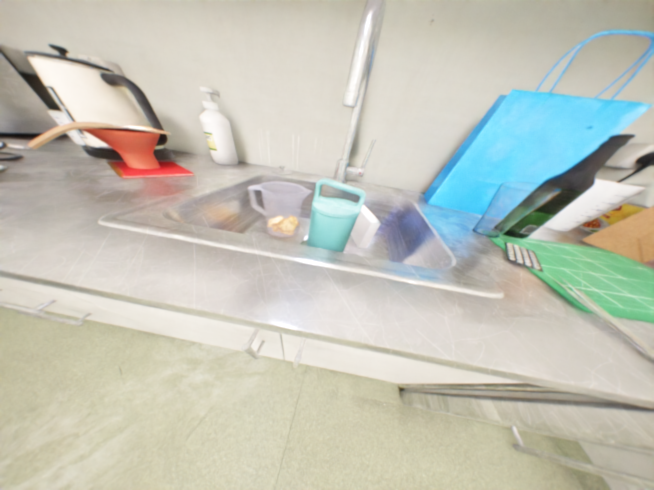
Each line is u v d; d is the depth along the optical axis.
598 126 0.309
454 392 0.488
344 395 0.701
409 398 0.638
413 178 0.575
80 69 0.334
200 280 0.163
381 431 0.629
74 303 0.438
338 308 0.158
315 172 0.614
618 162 0.434
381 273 0.202
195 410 0.610
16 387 0.599
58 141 0.509
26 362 0.655
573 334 0.169
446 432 0.650
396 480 0.542
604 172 0.479
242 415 0.615
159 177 0.374
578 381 0.132
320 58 0.401
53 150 0.432
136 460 0.510
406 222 0.467
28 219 0.203
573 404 0.277
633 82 0.356
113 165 0.373
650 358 0.158
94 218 0.221
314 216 0.236
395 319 0.156
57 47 0.332
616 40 0.323
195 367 0.711
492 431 0.670
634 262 0.329
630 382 0.137
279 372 0.736
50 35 0.447
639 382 0.138
